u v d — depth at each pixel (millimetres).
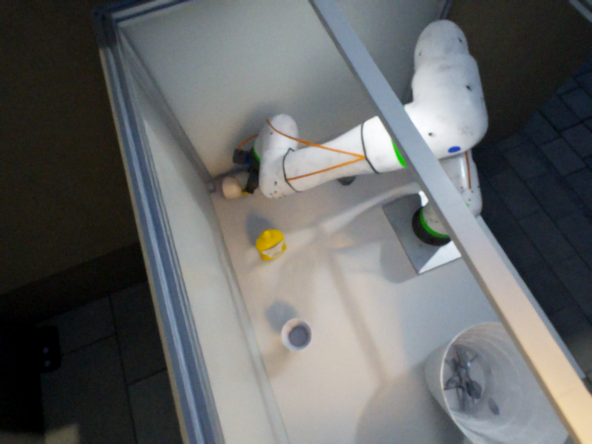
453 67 601
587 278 1889
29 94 753
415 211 1166
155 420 1744
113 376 1835
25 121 808
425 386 978
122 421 1751
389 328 1043
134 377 1827
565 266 1920
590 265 1915
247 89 938
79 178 1049
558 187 2102
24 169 935
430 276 1095
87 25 675
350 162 684
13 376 1704
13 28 631
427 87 619
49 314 1927
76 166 999
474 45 1228
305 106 1097
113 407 1778
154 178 500
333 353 1025
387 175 1241
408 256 1115
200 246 763
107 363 1861
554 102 2338
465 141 587
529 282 1901
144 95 777
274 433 798
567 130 2251
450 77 595
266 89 965
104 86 806
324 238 1163
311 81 1004
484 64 1366
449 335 1026
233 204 1232
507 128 2129
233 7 717
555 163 2164
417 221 1111
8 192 987
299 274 1121
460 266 1102
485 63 1363
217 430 374
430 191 430
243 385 676
